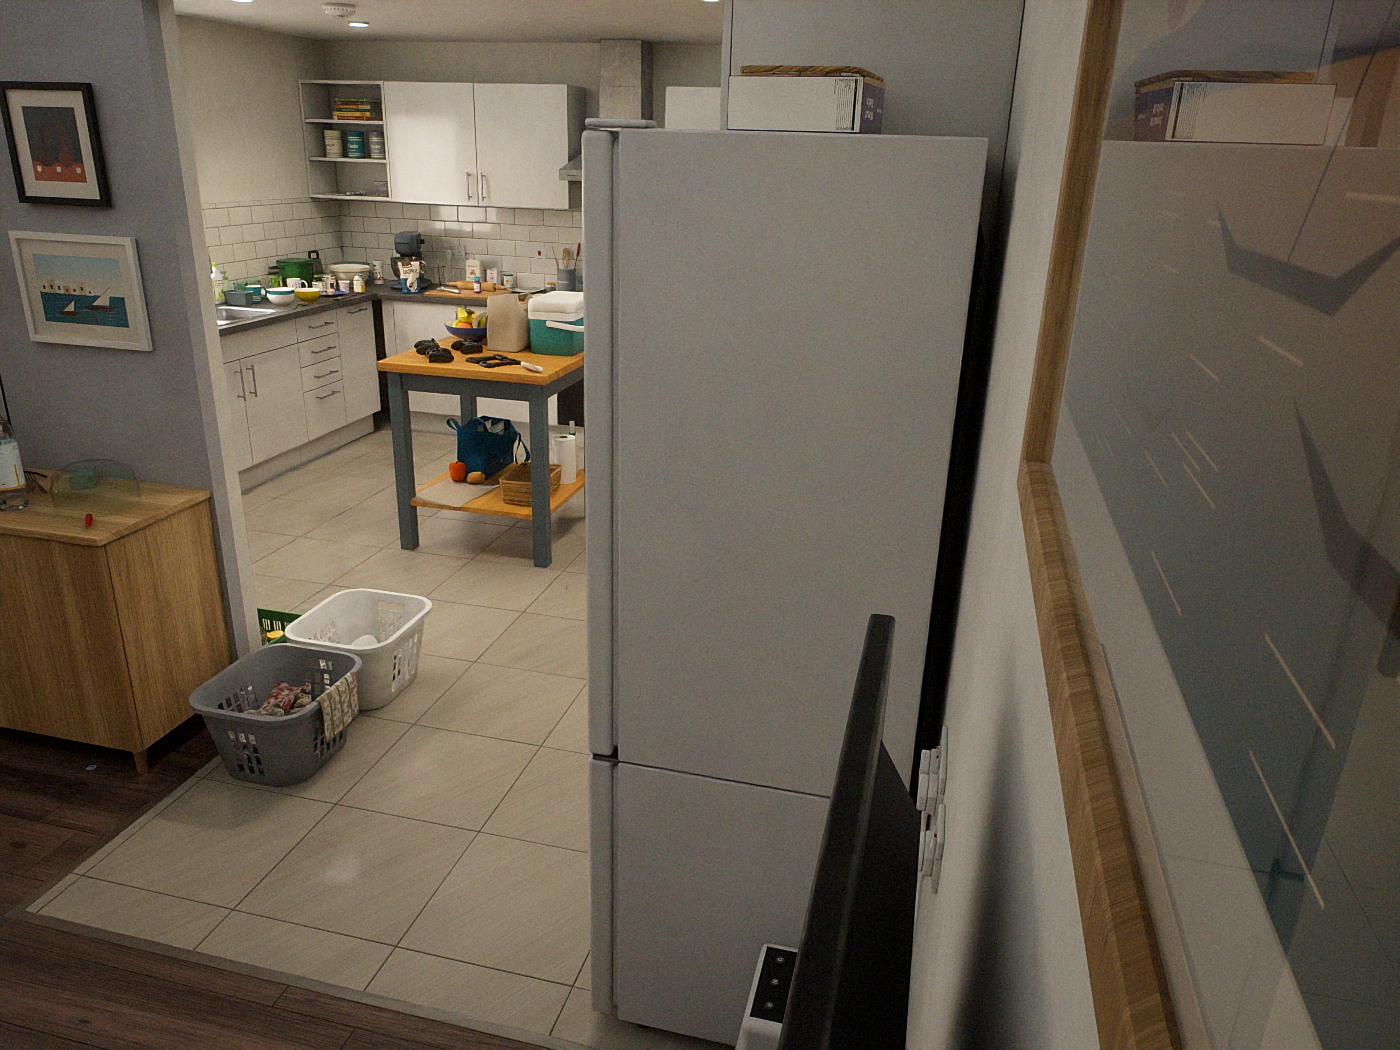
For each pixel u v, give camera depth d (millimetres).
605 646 1878
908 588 1692
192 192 2864
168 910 2516
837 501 1671
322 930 2471
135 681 2891
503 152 6132
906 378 1576
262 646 3517
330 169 6700
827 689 1793
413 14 4977
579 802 2979
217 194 5743
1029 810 540
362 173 6719
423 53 6378
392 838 2801
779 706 1829
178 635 3039
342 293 6193
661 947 2091
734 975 2068
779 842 1929
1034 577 403
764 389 1638
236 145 5847
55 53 2724
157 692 2981
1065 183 468
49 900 2536
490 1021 2228
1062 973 392
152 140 2740
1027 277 1010
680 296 1620
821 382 1611
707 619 1806
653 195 1577
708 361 1645
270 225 6203
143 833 2789
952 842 1154
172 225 2813
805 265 1556
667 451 1716
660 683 1875
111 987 2285
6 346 3096
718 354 1637
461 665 3735
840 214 1518
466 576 4498
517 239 6629
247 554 3277
